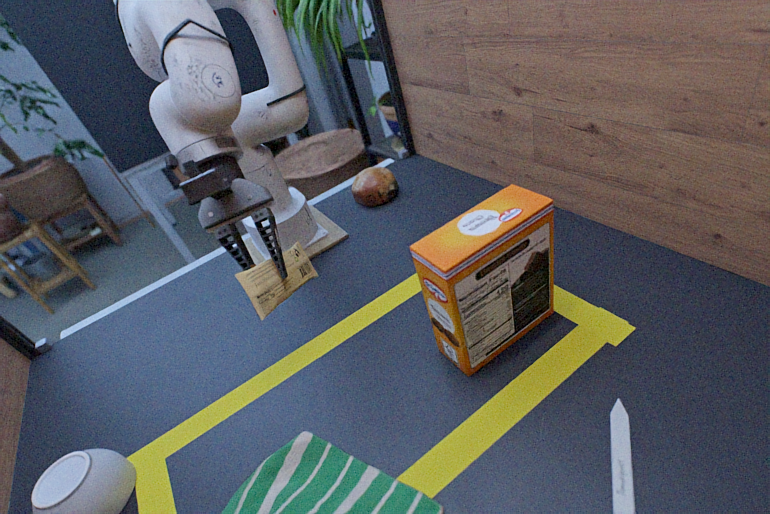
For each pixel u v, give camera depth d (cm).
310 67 279.1
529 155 71.8
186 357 66.6
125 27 48.1
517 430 44.6
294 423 52.1
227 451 51.4
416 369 53.9
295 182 175.6
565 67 57.3
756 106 42.1
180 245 200.3
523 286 48.6
